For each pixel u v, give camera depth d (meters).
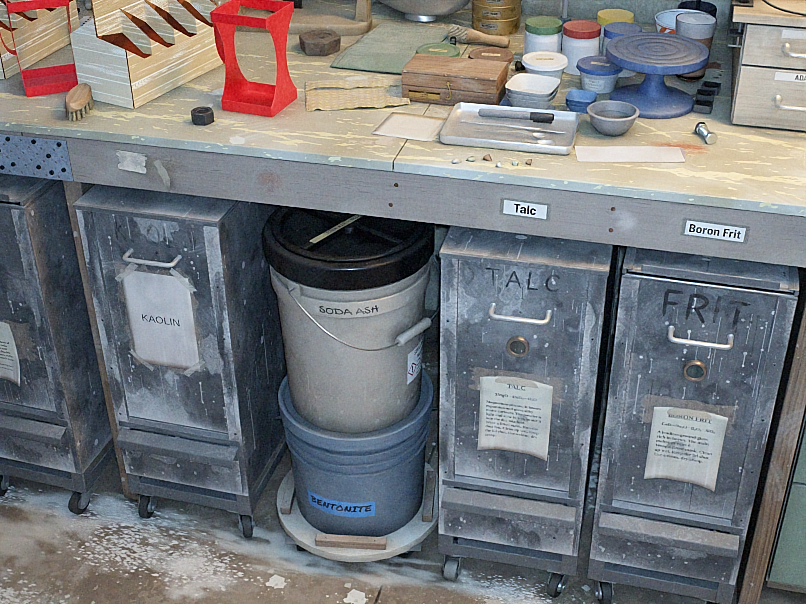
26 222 2.013
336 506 2.199
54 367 2.191
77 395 2.273
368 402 2.063
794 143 1.836
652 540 2.012
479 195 1.782
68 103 1.927
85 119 1.948
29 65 2.181
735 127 1.894
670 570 2.075
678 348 1.829
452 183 1.784
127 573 2.264
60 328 2.180
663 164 1.769
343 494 2.176
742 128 1.890
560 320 1.860
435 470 2.530
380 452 2.117
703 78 2.093
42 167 1.981
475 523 2.139
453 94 1.969
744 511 1.960
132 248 2.024
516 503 2.074
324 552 2.223
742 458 1.910
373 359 2.009
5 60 2.109
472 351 1.938
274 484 2.494
